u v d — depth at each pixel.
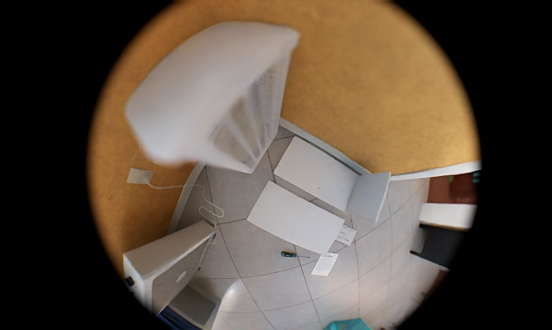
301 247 0.625
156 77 0.113
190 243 0.353
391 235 0.667
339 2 0.078
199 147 0.151
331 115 0.447
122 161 0.164
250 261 0.583
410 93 0.162
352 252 0.631
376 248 0.642
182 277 0.301
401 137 0.296
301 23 0.160
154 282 0.122
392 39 0.092
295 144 0.720
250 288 0.534
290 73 0.346
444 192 0.835
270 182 0.671
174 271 0.235
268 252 0.605
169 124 0.098
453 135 0.117
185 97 0.106
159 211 0.397
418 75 0.112
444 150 0.171
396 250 0.640
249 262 0.581
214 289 0.498
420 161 0.296
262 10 0.143
